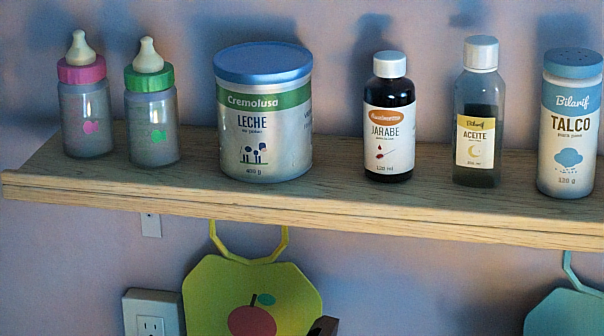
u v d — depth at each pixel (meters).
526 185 1.261
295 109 1.255
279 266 1.432
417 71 1.335
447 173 1.291
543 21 1.280
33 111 1.466
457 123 1.237
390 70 1.229
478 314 1.440
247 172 1.274
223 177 1.293
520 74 1.310
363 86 1.357
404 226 1.200
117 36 1.400
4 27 1.428
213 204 1.239
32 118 1.470
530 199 1.232
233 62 1.264
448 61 1.322
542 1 1.272
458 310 1.444
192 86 1.404
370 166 1.270
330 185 1.271
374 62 1.237
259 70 1.241
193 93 1.407
